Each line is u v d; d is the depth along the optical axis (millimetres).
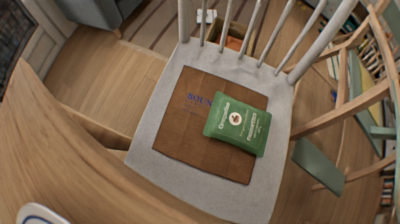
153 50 955
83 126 249
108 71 922
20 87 82
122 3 753
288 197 742
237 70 414
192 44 434
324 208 706
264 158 358
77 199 63
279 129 376
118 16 773
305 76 938
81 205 62
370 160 767
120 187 67
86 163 69
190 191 339
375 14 145
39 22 591
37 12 512
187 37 418
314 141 823
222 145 362
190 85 397
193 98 388
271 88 404
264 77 412
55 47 915
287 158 799
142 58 943
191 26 1005
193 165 350
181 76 403
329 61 981
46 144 70
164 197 77
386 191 498
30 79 84
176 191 338
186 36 412
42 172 65
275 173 349
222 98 361
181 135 366
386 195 475
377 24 135
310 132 443
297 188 754
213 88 396
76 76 919
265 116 352
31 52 657
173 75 408
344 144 815
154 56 946
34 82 83
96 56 958
